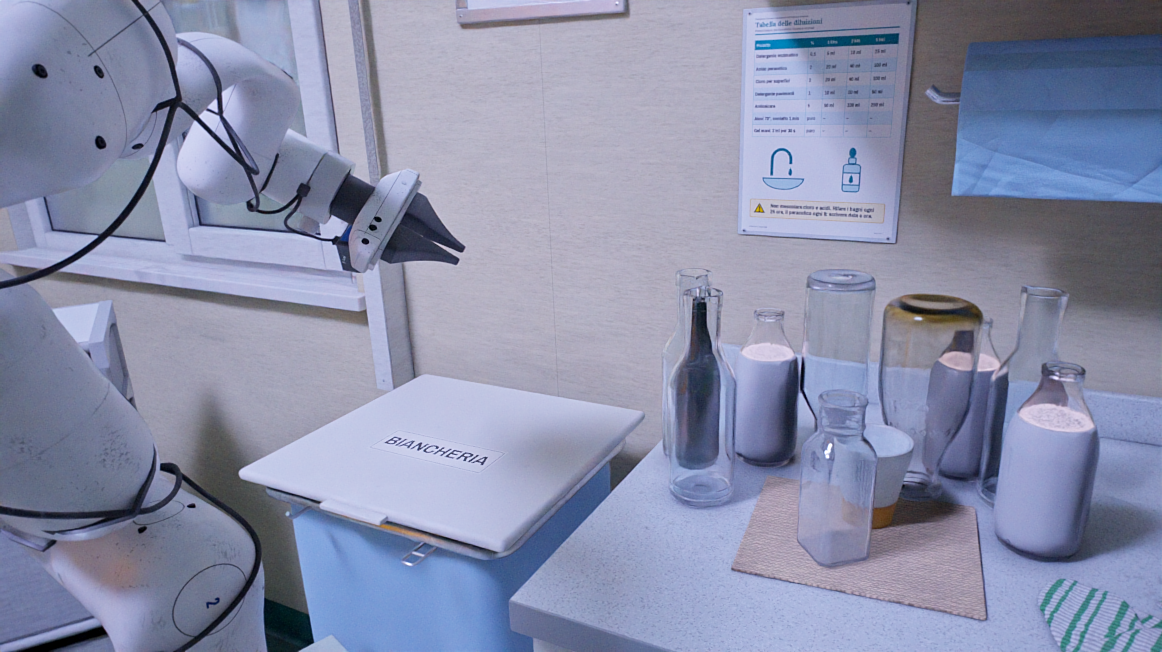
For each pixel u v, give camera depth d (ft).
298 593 6.413
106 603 1.601
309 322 5.398
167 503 1.651
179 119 1.993
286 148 2.633
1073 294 3.238
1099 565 2.467
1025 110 2.695
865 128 3.404
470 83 4.254
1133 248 3.096
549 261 4.359
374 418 4.039
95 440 1.457
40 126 1.237
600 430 3.817
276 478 3.453
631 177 3.985
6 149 1.227
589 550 2.632
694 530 2.728
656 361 4.235
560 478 3.370
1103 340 3.237
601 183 4.072
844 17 3.314
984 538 2.627
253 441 6.087
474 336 4.764
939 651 2.126
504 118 4.222
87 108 1.320
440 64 4.306
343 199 2.715
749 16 3.486
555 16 3.882
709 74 3.653
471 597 3.202
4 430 1.346
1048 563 2.485
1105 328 3.221
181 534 1.639
